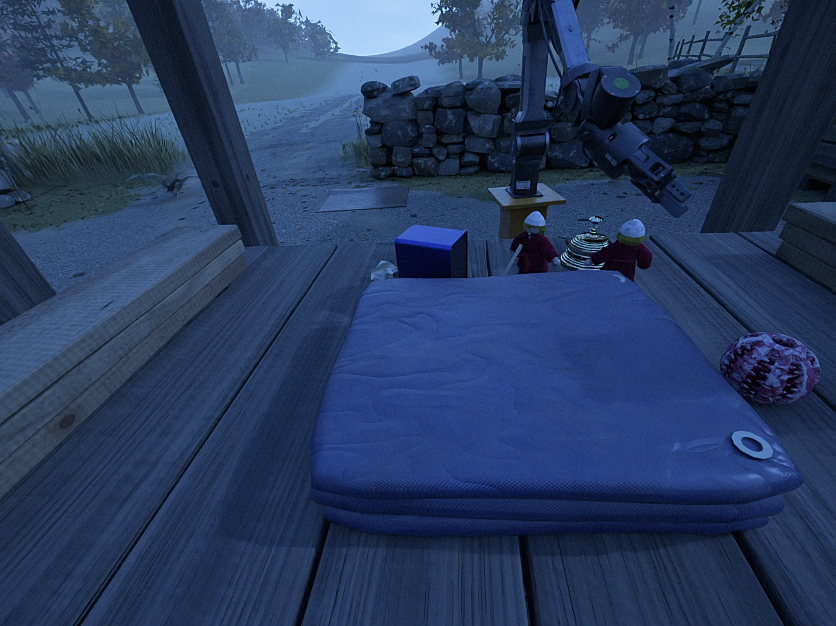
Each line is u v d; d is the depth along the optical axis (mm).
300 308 564
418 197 3068
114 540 291
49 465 356
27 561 283
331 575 260
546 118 861
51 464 357
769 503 238
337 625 236
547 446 254
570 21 652
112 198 3854
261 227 1395
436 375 315
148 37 1028
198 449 366
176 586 261
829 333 429
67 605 256
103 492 327
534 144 877
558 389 291
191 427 382
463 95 3277
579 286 425
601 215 2424
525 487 237
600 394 287
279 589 255
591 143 597
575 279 441
